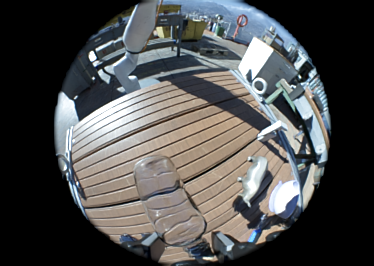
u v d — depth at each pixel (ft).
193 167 0.598
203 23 4.499
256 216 0.459
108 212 0.338
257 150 0.706
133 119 0.671
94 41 1.237
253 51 3.274
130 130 0.634
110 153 0.537
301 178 2.542
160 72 3.805
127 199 0.439
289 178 0.619
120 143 0.582
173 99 0.791
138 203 0.446
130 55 0.866
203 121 0.742
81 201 0.268
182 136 0.673
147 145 0.612
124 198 0.432
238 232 0.399
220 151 0.664
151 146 0.614
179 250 0.299
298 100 1.042
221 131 0.729
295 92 1.034
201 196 0.524
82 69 1.948
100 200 0.362
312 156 1.182
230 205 0.508
